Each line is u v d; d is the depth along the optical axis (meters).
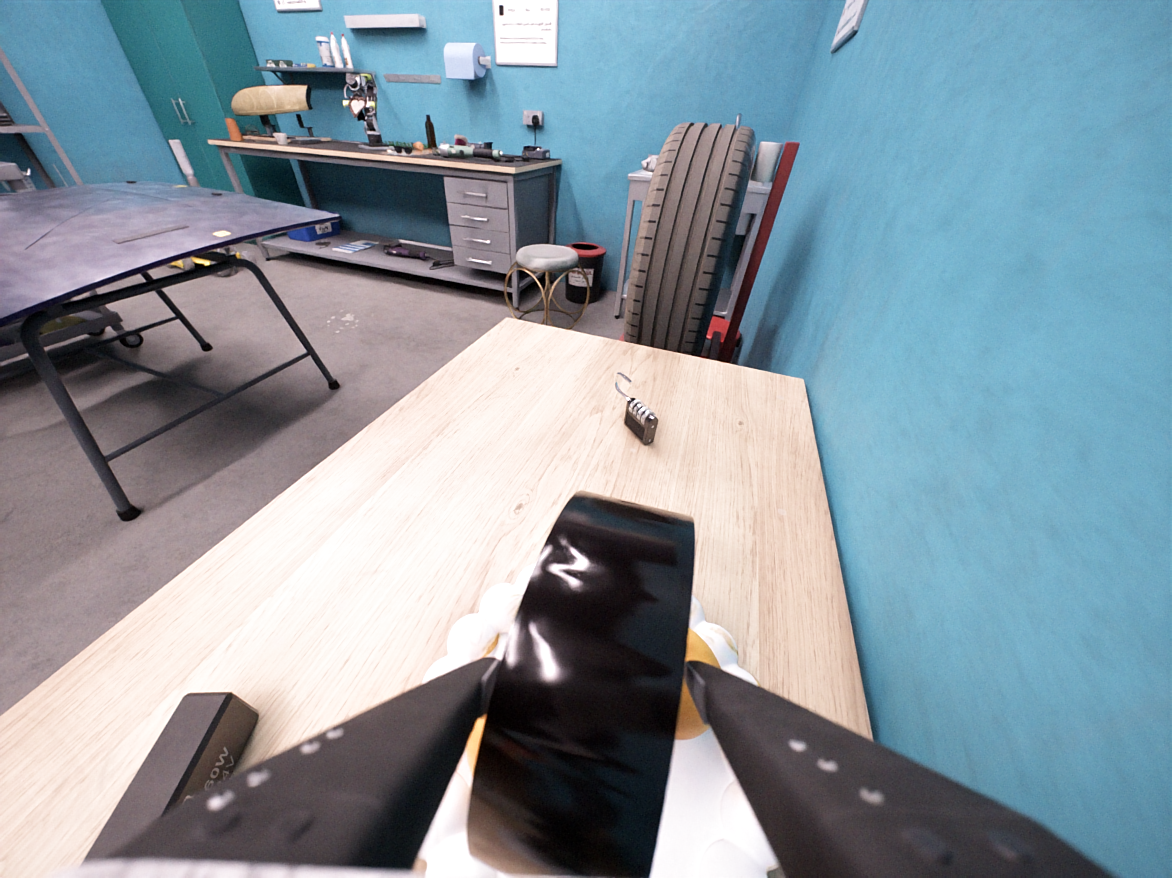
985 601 0.239
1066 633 0.190
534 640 0.107
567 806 0.095
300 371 2.086
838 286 0.677
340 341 2.366
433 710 0.086
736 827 0.223
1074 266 0.238
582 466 0.498
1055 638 0.195
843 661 0.329
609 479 0.483
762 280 1.716
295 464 1.554
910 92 0.576
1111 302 0.210
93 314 2.136
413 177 3.308
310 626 0.331
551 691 0.101
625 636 0.106
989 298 0.305
